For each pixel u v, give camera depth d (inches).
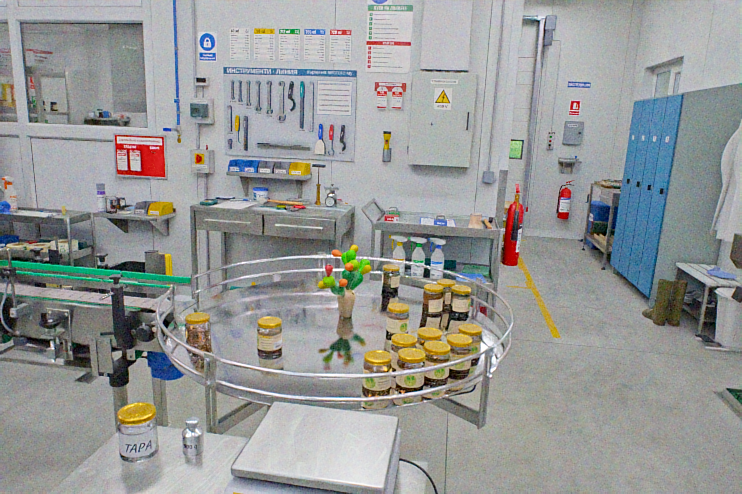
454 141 132.71
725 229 159.53
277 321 54.87
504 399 115.18
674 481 89.63
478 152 137.44
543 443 99.36
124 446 36.25
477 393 117.33
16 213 153.22
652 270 176.94
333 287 63.06
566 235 295.39
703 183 168.28
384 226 125.79
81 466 35.97
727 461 95.75
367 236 147.15
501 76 132.49
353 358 54.78
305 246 150.71
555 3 270.87
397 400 46.75
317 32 137.10
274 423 34.88
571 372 129.56
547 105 282.30
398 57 135.27
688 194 169.72
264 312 66.78
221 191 151.11
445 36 129.95
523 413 109.74
